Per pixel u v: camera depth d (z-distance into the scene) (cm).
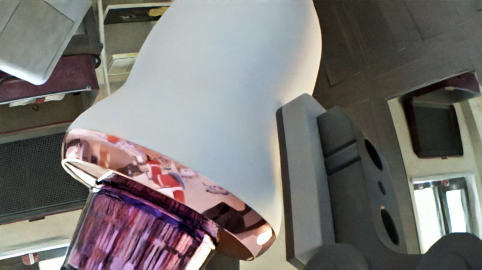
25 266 256.5
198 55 9.1
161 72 8.7
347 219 7.3
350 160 7.7
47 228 249.2
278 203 8.1
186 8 10.7
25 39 109.7
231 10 10.4
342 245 6.6
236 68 9.1
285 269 281.3
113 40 257.5
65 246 263.8
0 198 240.5
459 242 5.0
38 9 106.0
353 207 7.3
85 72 196.8
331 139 8.3
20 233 245.9
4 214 241.6
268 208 7.6
